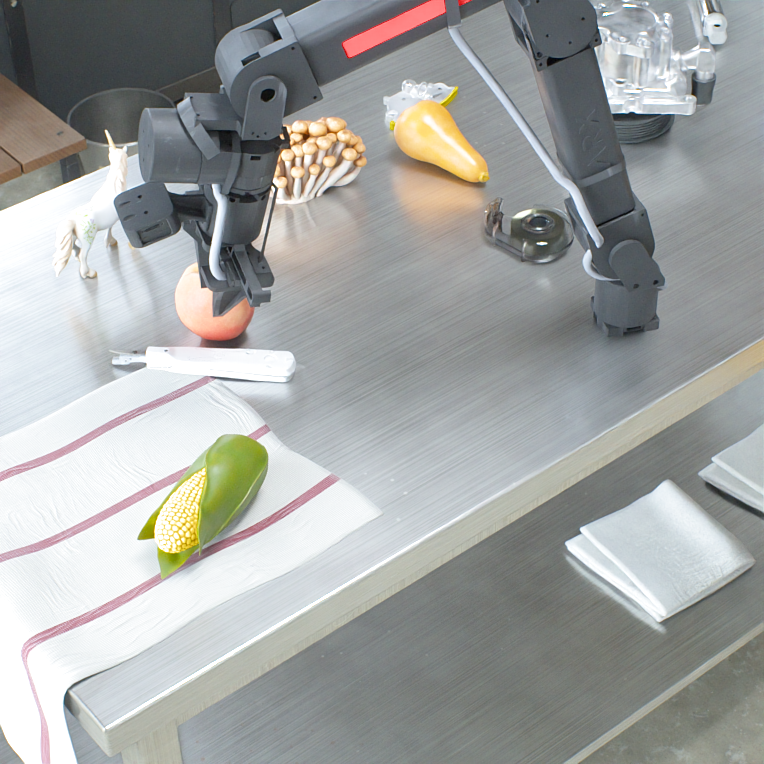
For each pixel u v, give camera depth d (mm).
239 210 1493
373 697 2181
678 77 1927
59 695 1377
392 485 1544
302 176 1842
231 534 1501
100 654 1399
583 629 2258
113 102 3394
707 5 2145
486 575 2336
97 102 3379
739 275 1767
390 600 2305
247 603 1440
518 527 2404
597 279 1683
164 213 1476
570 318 1720
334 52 1414
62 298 1766
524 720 2147
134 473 1563
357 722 2151
